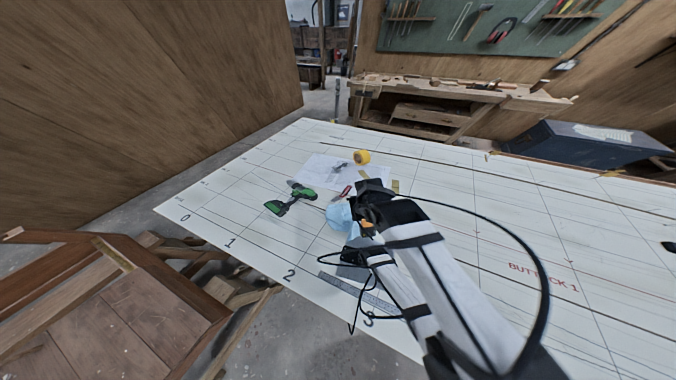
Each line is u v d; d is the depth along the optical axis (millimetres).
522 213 610
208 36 1480
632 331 378
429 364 153
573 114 1687
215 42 1546
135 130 1374
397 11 1510
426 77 1880
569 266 479
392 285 265
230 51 1692
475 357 112
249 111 2252
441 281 133
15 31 823
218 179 765
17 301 551
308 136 1040
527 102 1335
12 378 354
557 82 1533
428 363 155
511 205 637
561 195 669
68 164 1164
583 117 1677
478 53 1562
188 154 1838
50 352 383
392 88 1665
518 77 1608
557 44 1336
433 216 606
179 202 670
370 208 232
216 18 1466
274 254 515
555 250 512
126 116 1290
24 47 858
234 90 1929
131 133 1362
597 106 1567
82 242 615
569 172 768
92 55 1036
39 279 575
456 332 127
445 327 140
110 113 1214
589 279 454
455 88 1546
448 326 136
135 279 510
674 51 1170
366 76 1920
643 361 345
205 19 1407
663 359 347
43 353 381
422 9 1459
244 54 1825
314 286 451
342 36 4118
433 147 932
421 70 1876
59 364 369
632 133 1455
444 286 130
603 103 1534
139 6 1095
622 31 1182
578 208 623
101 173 1327
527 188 699
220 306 547
